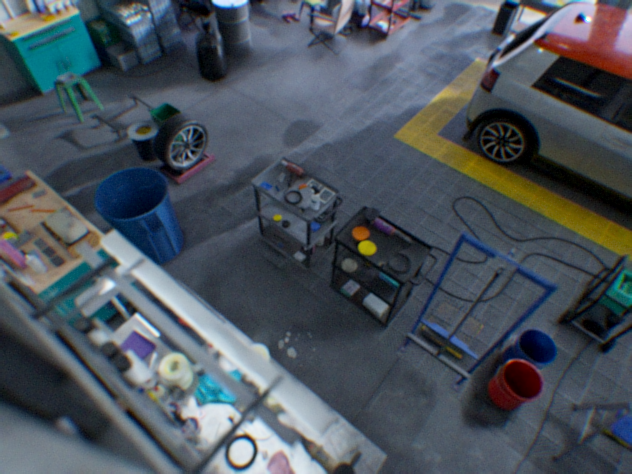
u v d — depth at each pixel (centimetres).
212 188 469.6
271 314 381.5
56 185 465.3
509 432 328.5
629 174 414.6
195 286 396.1
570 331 380.4
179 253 417.4
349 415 332.4
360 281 346.6
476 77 612.5
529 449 321.1
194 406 247.3
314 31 674.9
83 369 158.4
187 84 581.7
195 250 420.0
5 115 532.0
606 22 425.5
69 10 526.6
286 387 150.4
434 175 492.0
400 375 352.3
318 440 238.5
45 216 326.6
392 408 336.5
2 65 531.7
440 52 650.2
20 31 497.0
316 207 340.4
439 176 491.2
